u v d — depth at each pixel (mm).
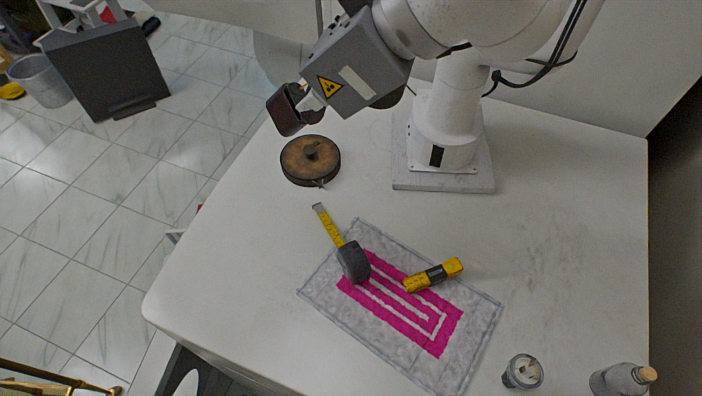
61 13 2400
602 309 590
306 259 635
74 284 1632
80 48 1839
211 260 634
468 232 664
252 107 2221
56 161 1999
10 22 2111
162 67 2416
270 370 542
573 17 442
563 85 797
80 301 1592
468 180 703
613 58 720
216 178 1940
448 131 653
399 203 696
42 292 1612
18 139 2082
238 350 556
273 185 717
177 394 1402
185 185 1916
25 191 1895
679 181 896
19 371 983
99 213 1826
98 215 1820
